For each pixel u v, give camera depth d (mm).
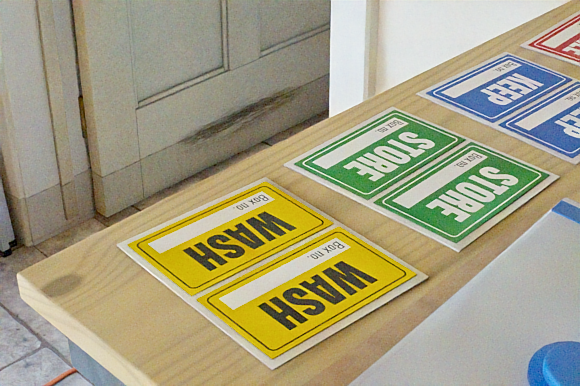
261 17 2297
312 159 623
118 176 2148
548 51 763
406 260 536
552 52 761
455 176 605
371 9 1122
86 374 517
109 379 497
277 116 2454
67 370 1766
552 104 686
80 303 506
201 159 2317
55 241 2124
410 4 1094
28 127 1979
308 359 470
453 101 690
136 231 561
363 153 629
